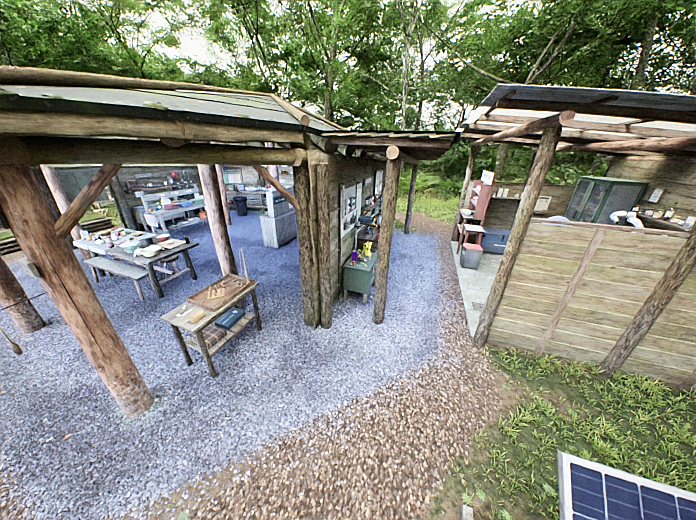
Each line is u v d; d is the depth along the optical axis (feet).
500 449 5.629
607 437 5.701
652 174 11.192
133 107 4.020
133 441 5.786
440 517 4.526
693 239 5.448
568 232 6.546
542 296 7.500
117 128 4.023
